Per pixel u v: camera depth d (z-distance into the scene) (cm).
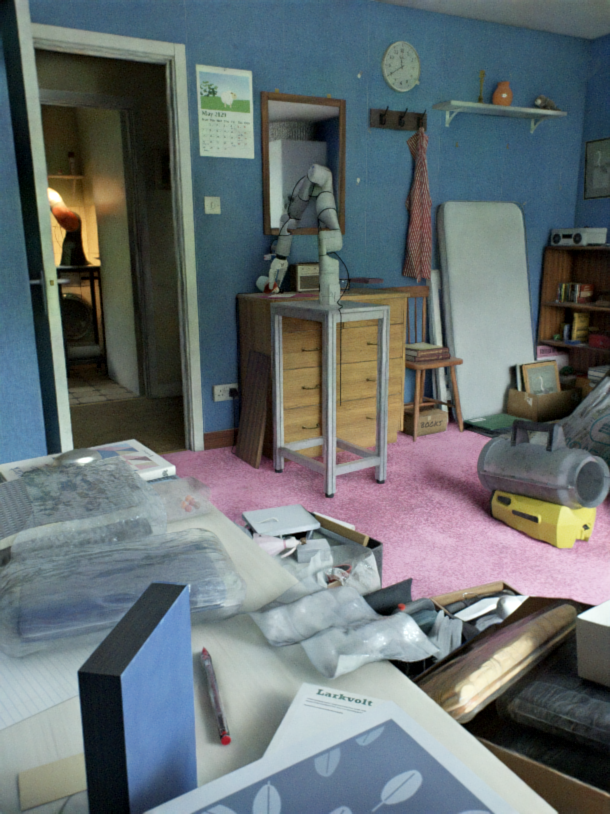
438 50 407.5
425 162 409.9
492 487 287.2
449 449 385.2
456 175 432.5
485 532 277.2
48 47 313.9
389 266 422.2
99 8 316.7
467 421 420.8
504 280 445.0
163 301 500.8
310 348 354.3
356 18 378.3
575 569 246.6
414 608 159.9
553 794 78.6
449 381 434.4
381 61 391.0
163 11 330.0
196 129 348.5
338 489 324.8
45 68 434.8
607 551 260.5
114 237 519.2
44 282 252.0
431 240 418.5
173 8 331.9
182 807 37.1
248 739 59.8
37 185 242.6
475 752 58.3
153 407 484.6
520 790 54.4
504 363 445.8
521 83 442.2
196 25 338.5
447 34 408.3
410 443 397.0
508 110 421.5
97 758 39.4
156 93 469.4
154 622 42.9
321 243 309.8
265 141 365.1
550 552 259.9
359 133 393.5
